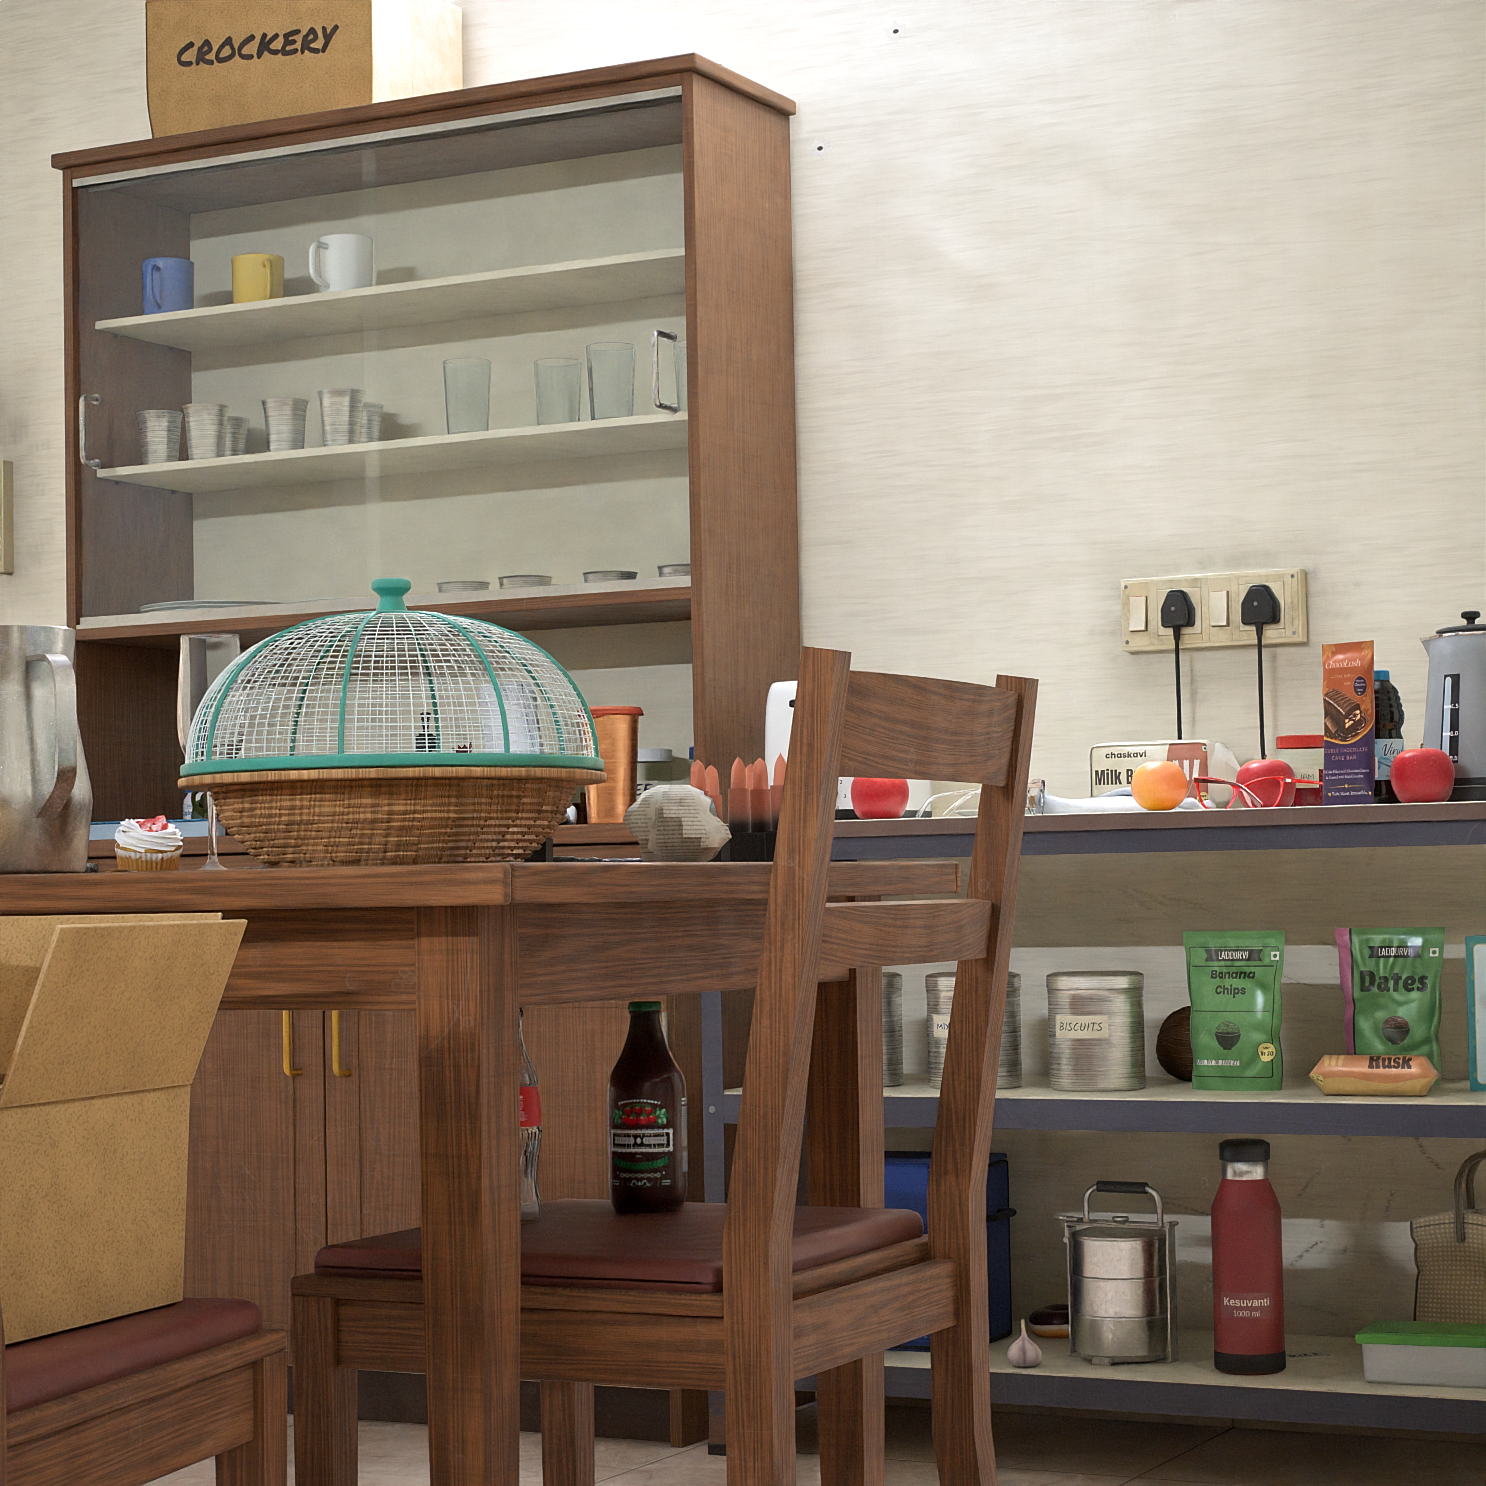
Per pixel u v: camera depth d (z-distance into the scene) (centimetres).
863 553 447.5
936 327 443.4
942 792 440.6
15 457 520.0
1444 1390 365.5
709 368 428.4
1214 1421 418.3
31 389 518.9
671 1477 389.4
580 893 213.0
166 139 466.7
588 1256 223.1
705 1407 415.9
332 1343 230.3
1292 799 395.9
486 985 212.0
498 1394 211.8
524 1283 224.3
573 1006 416.9
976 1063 247.4
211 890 215.0
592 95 434.5
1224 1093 385.5
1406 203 412.6
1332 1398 367.0
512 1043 214.7
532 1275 223.9
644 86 430.7
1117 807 393.4
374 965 215.9
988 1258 409.4
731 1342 215.6
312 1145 435.9
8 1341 181.8
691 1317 217.9
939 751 229.6
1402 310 412.4
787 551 447.8
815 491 451.4
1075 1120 382.9
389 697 482.0
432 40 471.2
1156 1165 424.3
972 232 441.3
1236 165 423.6
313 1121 436.0
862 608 447.3
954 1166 247.8
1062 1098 384.2
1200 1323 420.7
